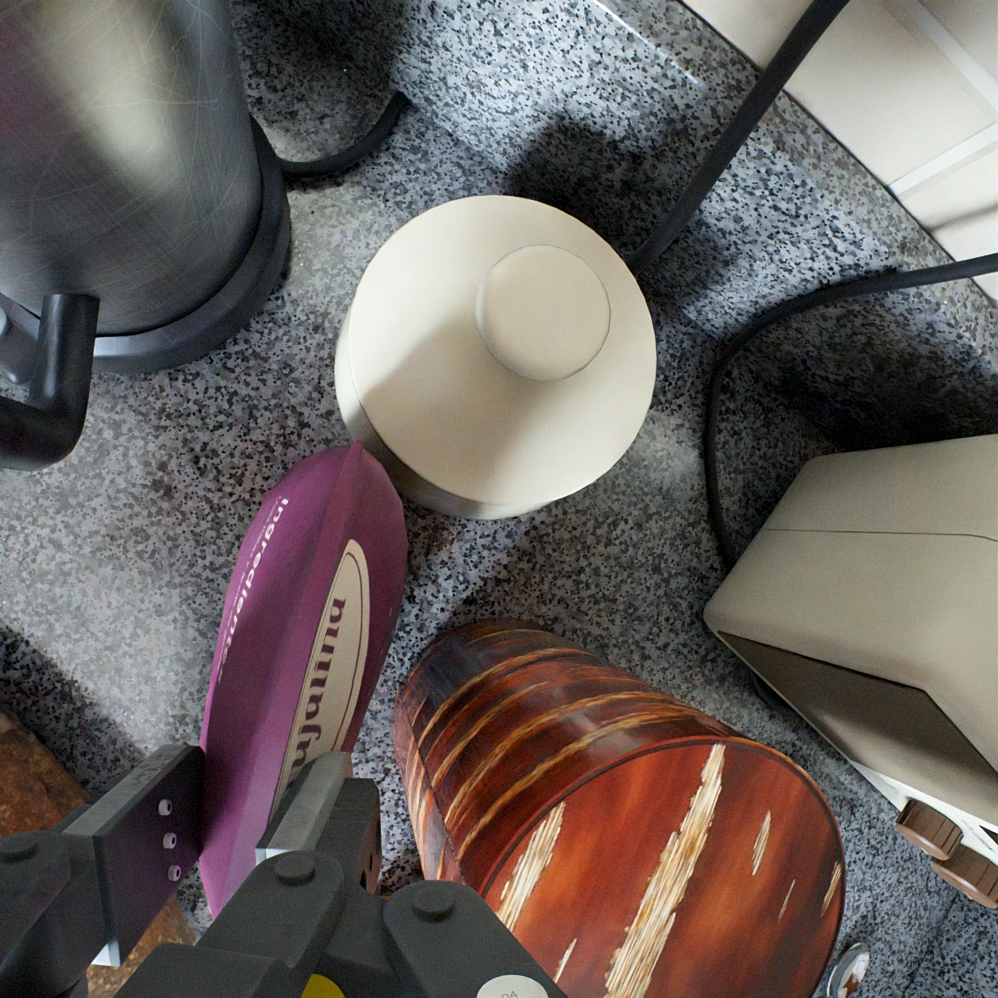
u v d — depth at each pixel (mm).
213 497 221
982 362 183
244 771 104
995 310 183
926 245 177
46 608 206
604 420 176
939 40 132
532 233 173
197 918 214
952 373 196
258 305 216
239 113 146
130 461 215
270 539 120
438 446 166
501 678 165
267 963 54
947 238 176
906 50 137
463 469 167
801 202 176
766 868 111
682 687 261
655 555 260
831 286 198
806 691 222
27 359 186
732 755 110
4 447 110
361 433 185
